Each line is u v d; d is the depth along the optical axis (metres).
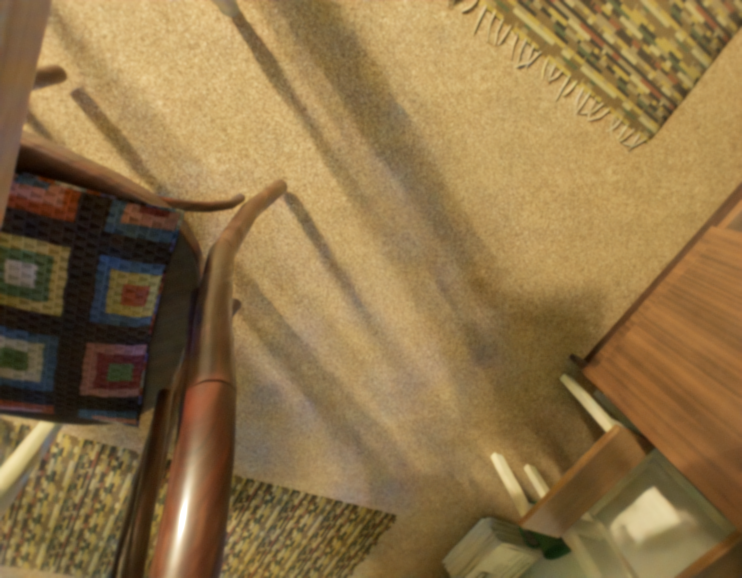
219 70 0.803
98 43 0.759
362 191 0.945
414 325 1.128
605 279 1.141
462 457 1.392
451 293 1.097
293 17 0.780
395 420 1.277
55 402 0.532
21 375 0.506
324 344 1.118
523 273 1.098
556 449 1.436
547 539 1.420
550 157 0.966
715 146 1.006
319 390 1.186
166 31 0.764
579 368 1.278
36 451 0.757
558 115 0.925
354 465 1.342
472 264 1.066
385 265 1.036
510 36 0.841
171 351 0.546
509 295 1.124
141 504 0.437
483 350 1.198
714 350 0.894
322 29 0.794
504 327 1.170
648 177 1.020
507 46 0.849
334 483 1.368
